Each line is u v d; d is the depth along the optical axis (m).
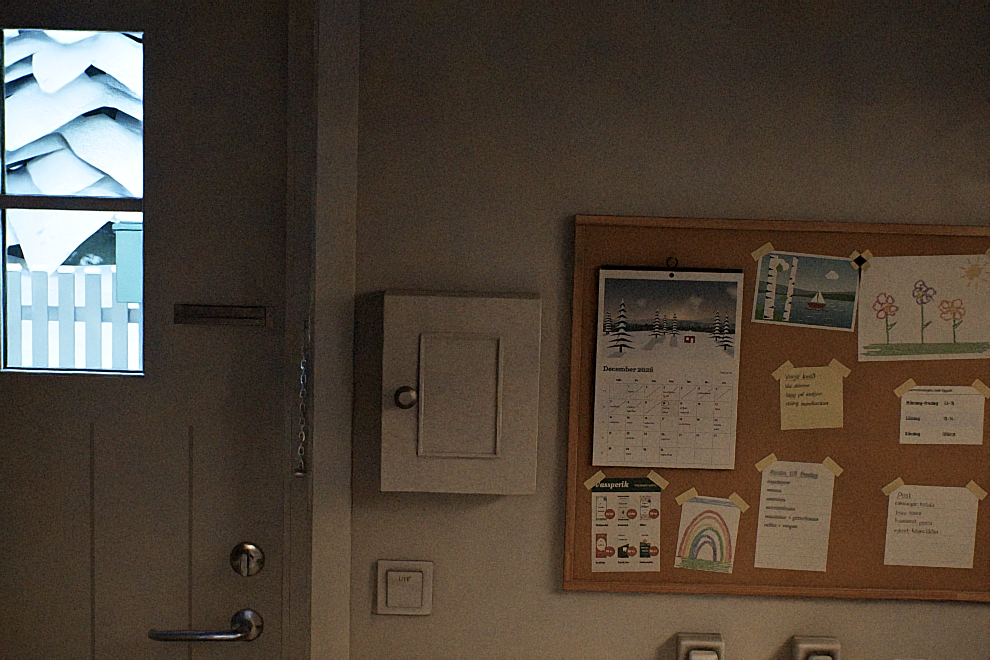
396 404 2.352
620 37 2.385
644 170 2.411
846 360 2.438
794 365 2.439
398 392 2.346
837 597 2.499
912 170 2.412
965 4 2.380
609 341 2.425
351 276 2.418
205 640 2.556
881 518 2.470
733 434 2.444
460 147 2.406
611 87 2.395
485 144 2.406
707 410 2.439
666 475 2.461
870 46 2.388
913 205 2.419
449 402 2.378
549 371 2.451
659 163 2.410
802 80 2.394
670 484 2.463
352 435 2.453
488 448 2.387
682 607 2.501
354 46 2.373
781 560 2.478
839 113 2.401
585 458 2.457
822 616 2.503
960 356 2.437
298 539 2.562
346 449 2.453
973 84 2.396
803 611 2.502
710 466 2.450
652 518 2.469
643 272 2.411
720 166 2.411
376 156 2.408
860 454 2.457
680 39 2.386
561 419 2.461
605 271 2.411
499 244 2.425
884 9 2.381
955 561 2.479
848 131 2.404
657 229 2.411
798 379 2.441
